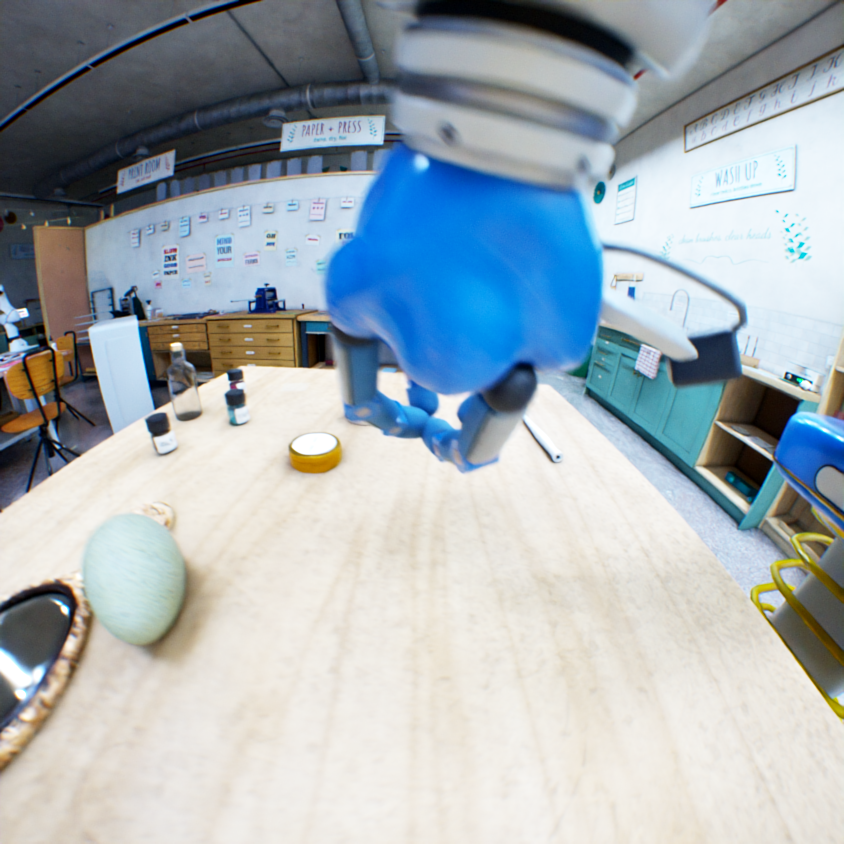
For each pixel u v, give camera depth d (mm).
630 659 119
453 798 67
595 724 91
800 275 1124
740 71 960
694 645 118
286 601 149
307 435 298
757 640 106
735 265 1699
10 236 2472
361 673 118
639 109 2142
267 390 461
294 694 102
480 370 78
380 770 77
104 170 2939
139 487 210
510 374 91
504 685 115
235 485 239
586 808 57
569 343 84
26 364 789
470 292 68
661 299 2721
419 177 58
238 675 103
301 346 2619
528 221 59
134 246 2548
